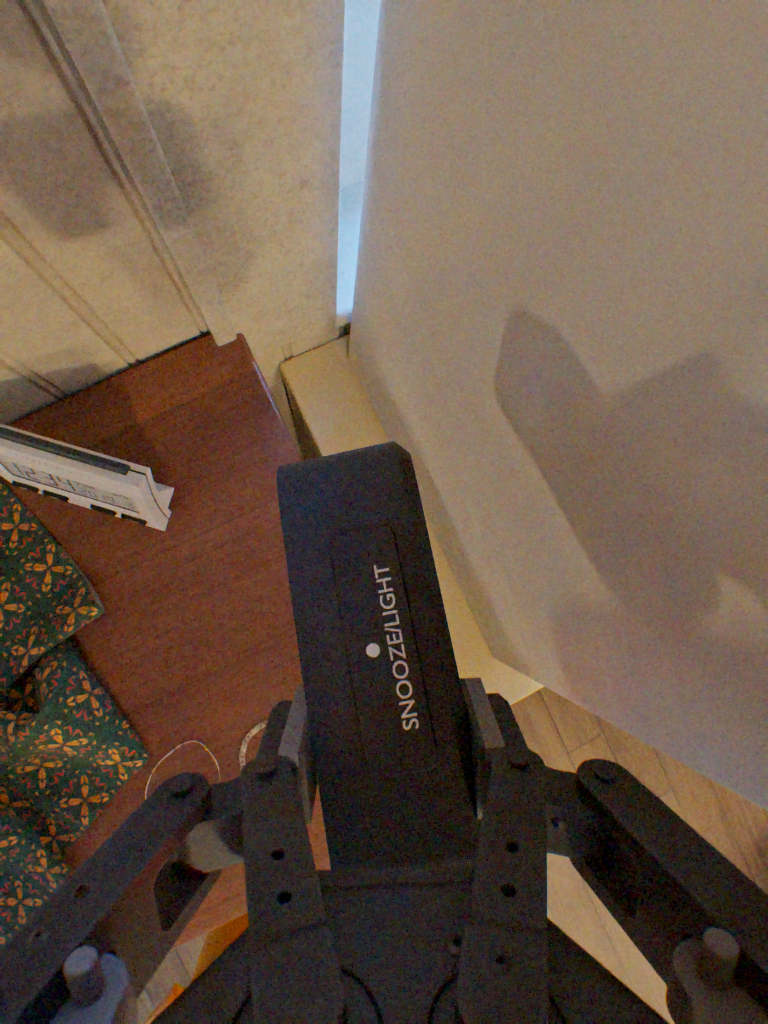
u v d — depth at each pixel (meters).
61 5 0.155
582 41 0.123
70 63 0.189
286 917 0.077
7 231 0.247
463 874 0.091
